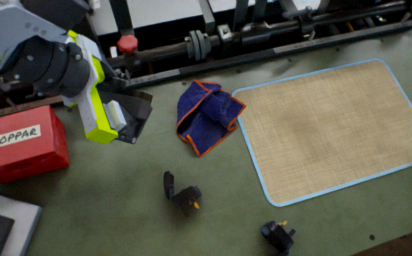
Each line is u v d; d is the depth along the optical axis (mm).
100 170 616
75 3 328
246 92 698
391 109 689
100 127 380
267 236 567
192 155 634
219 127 661
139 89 697
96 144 639
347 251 562
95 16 785
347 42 770
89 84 404
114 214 581
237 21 699
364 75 726
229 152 639
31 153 543
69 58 377
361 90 708
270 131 659
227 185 610
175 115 672
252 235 571
